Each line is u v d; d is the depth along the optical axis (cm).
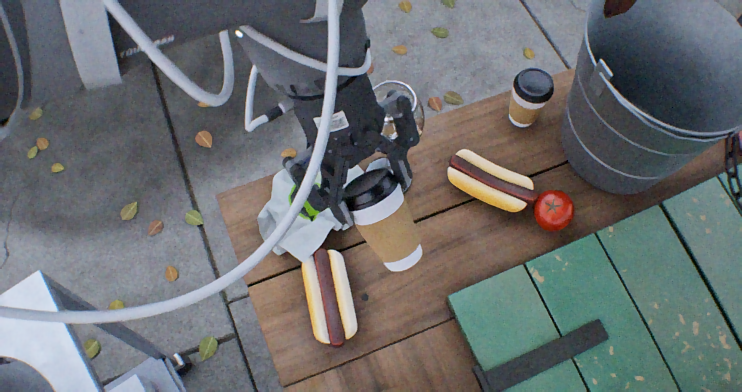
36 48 29.8
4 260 181.4
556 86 106.3
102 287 177.9
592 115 83.0
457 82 208.0
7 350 85.9
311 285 87.1
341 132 54.0
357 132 57.9
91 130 201.2
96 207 189.0
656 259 89.8
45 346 86.2
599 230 92.1
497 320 86.3
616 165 87.4
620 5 85.5
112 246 183.4
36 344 86.3
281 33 45.0
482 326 86.0
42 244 183.7
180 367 160.4
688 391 81.1
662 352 83.8
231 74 38.5
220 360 168.8
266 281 91.7
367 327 88.7
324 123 33.9
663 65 94.5
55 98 34.8
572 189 97.8
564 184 98.2
